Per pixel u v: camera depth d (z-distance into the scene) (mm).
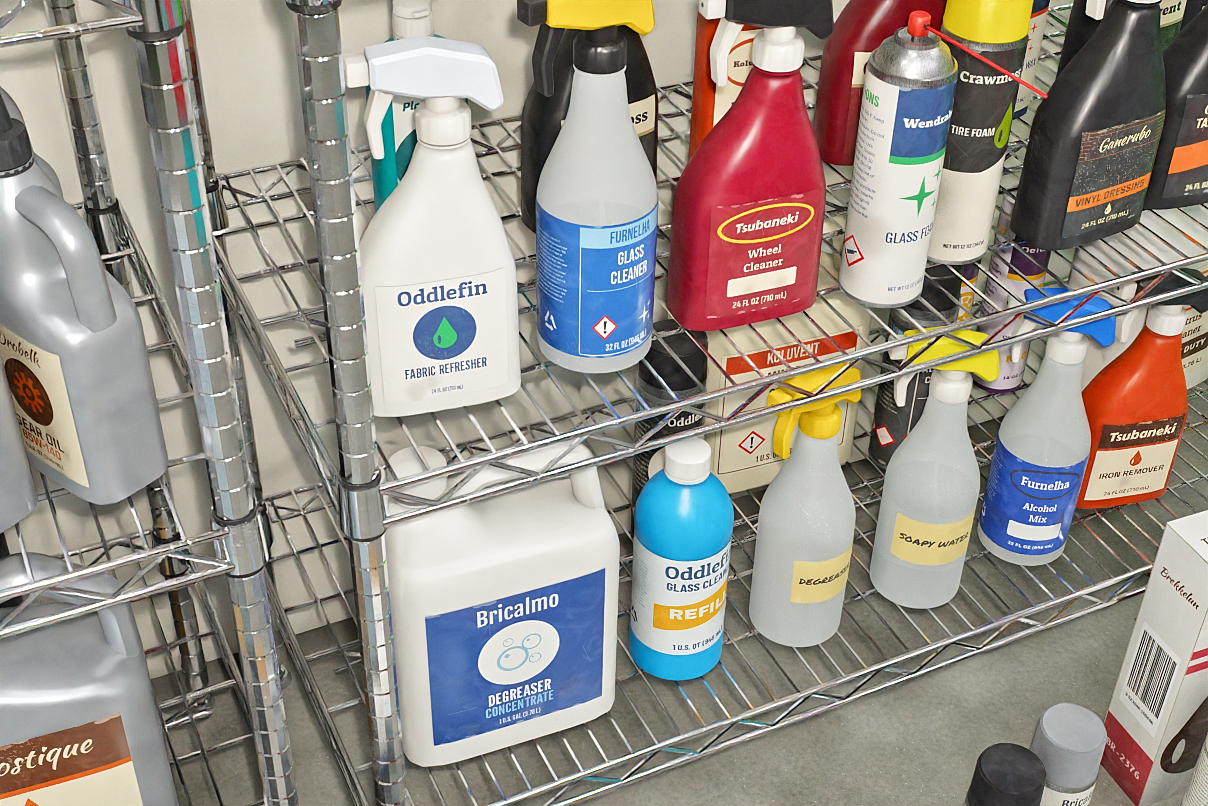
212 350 934
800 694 1401
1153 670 1541
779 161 1123
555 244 1091
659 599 1351
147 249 1421
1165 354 1506
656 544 1316
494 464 1081
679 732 1364
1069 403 1438
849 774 1645
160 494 1506
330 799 1607
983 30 1156
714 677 1749
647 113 1266
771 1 1061
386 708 1178
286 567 1709
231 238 1452
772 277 1179
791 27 1081
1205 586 1440
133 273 1429
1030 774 1397
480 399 1113
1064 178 1250
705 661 1402
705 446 1301
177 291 914
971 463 1407
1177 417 1549
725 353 1492
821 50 1628
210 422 965
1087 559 1911
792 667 1763
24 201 933
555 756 1657
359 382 995
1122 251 1603
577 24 1000
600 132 1050
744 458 1581
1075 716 1451
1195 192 1343
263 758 1157
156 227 1413
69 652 1136
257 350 1219
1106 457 1558
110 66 1312
